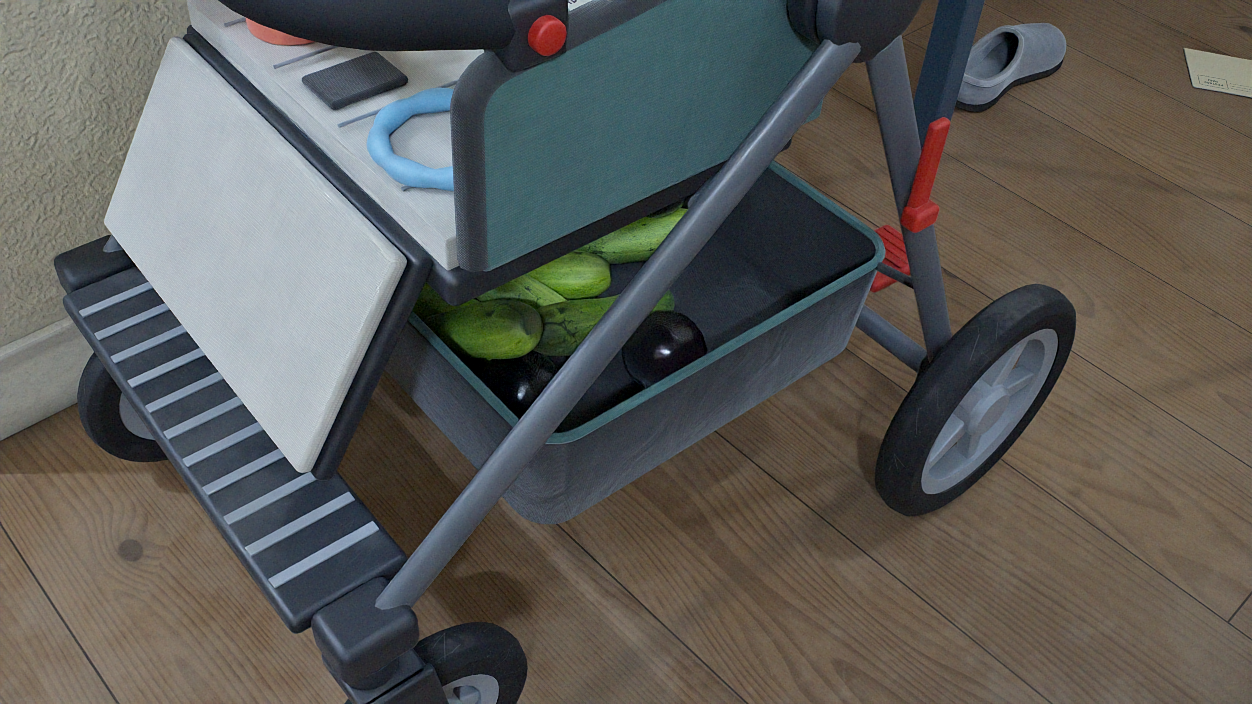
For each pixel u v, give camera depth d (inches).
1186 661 39.88
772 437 46.10
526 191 24.43
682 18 24.47
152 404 32.66
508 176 23.82
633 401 33.31
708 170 29.45
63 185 40.35
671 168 27.20
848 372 48.85
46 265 41.61
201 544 41.05
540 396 27.42
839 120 61.98
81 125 39.59
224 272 29.50
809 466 45.16
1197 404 48.68
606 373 40.14
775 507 43.68
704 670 38.74
